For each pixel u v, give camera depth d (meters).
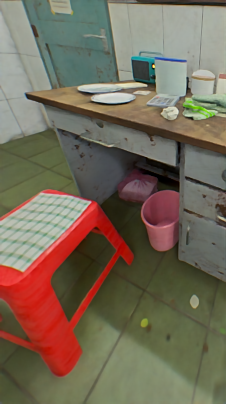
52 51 1.287
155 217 0.892
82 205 0.528
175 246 0.828
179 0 0.800
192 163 0.470
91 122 0.554
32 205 0.510
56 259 0.422
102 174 0.959
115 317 0.590
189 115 0.522
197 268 0.752
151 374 0.494
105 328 0.565
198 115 0.526
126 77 1.123
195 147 0.442
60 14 1.118
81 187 0.848
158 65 0.678
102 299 0.628
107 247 0.792
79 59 1.224
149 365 0.508
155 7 0.871
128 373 0.491
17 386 0.457
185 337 0.565
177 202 0.877
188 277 0.718
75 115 0.569
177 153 0.491
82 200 0.545
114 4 0.942
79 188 0.839
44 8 1.145
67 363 0.472
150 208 0.836
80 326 0.563
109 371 0.491
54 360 0.447
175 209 0.906
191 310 0.626
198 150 0.443
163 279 0.703
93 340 0.539
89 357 0.509
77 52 1.203
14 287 0.351
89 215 0.512
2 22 1.298
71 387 0.462
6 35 1.333
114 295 0.642
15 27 1.301
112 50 1.073
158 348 0.538
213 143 0.388
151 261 0.758
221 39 0.823
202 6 0.794
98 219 0.547
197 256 0.668
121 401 0.451
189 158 0.466
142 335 0.559
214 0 0.750
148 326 0.578
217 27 0.808
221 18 0.787
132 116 0.482
